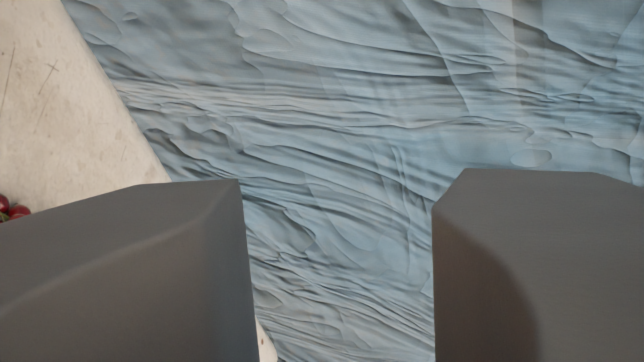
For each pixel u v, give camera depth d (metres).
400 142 0.629
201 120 0.718
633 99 0.511
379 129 0.622
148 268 0.070
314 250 0.808
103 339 0.066
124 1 0.620
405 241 0.728
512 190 0.083
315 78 0.606
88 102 0.358
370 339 0.902
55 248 0.068
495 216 0.071
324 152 0.682
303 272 0.843
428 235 0.699
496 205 0.076
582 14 0.473
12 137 0.326
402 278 0.774
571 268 0.056
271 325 0.983
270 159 0.721
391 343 0.887
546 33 0.493
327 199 0.740
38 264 0.064
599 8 0.466
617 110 0.524
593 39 0.481
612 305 0.050
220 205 0.087
